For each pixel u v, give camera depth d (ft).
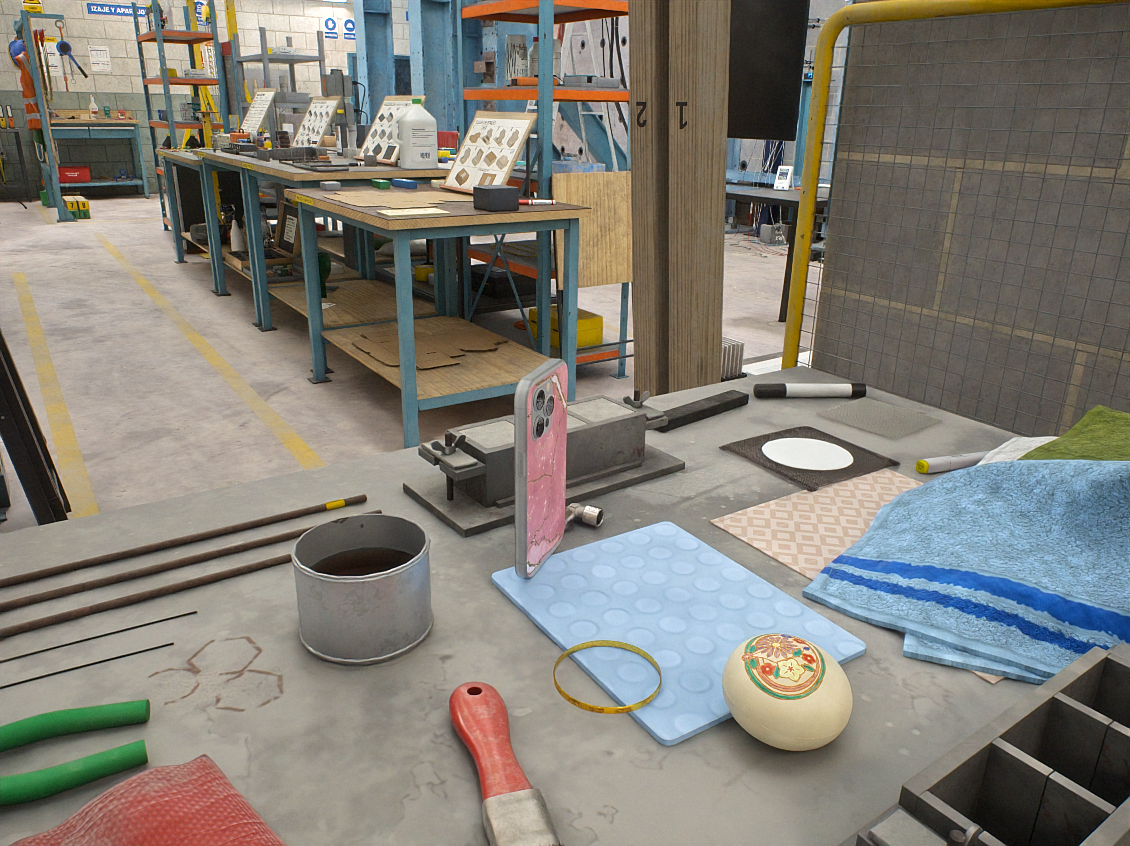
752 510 2.387
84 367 12.358
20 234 24.284
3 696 1.599
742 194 14.045
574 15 11.800
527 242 13.180
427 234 8.730
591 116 31.876
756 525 2.301
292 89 22.481
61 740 1.492
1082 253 3.278
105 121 32.079
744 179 25.348
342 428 10.217
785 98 4.440
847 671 1.715
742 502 2.447
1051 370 3.458
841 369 4.348
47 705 1.577
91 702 1.587
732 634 1.805
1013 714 1.314
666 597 1.937
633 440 2.590
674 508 2.402
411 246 17.871
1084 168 3.221
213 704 1.588
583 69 41.123
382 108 13.456
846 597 1.945
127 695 1.608
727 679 1.507
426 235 8.727
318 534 1.823
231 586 1.976
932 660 1.741
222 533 2.203
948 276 3.762
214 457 9.317
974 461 2.695
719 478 2.603
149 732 1.515
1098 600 1.745
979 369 3.718
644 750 1.494
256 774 1.424
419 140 12.036
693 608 1.896
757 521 2.324
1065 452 2.195
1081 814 1.163
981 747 1.245
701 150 4.243
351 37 37.950
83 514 7.983
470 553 2.141
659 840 1.310
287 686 1.641
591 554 2.118
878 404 3.292
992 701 1.635
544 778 1.427
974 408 3.771
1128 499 1.844
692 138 4.222
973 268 3.659
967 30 3.333
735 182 28.132
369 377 12.142
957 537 1.991
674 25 4.131
